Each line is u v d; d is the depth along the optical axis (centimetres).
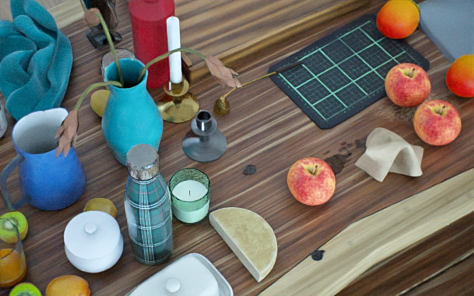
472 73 157.5
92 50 171.6
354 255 144.1
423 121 152.7
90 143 158.3
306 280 141.5
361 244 145.3
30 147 150.4
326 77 166.3
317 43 171.4
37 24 174.4
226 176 153.6
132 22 154.1
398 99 158.9
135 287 139.6
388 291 173.2
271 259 140.9
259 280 140.8
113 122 145.4
